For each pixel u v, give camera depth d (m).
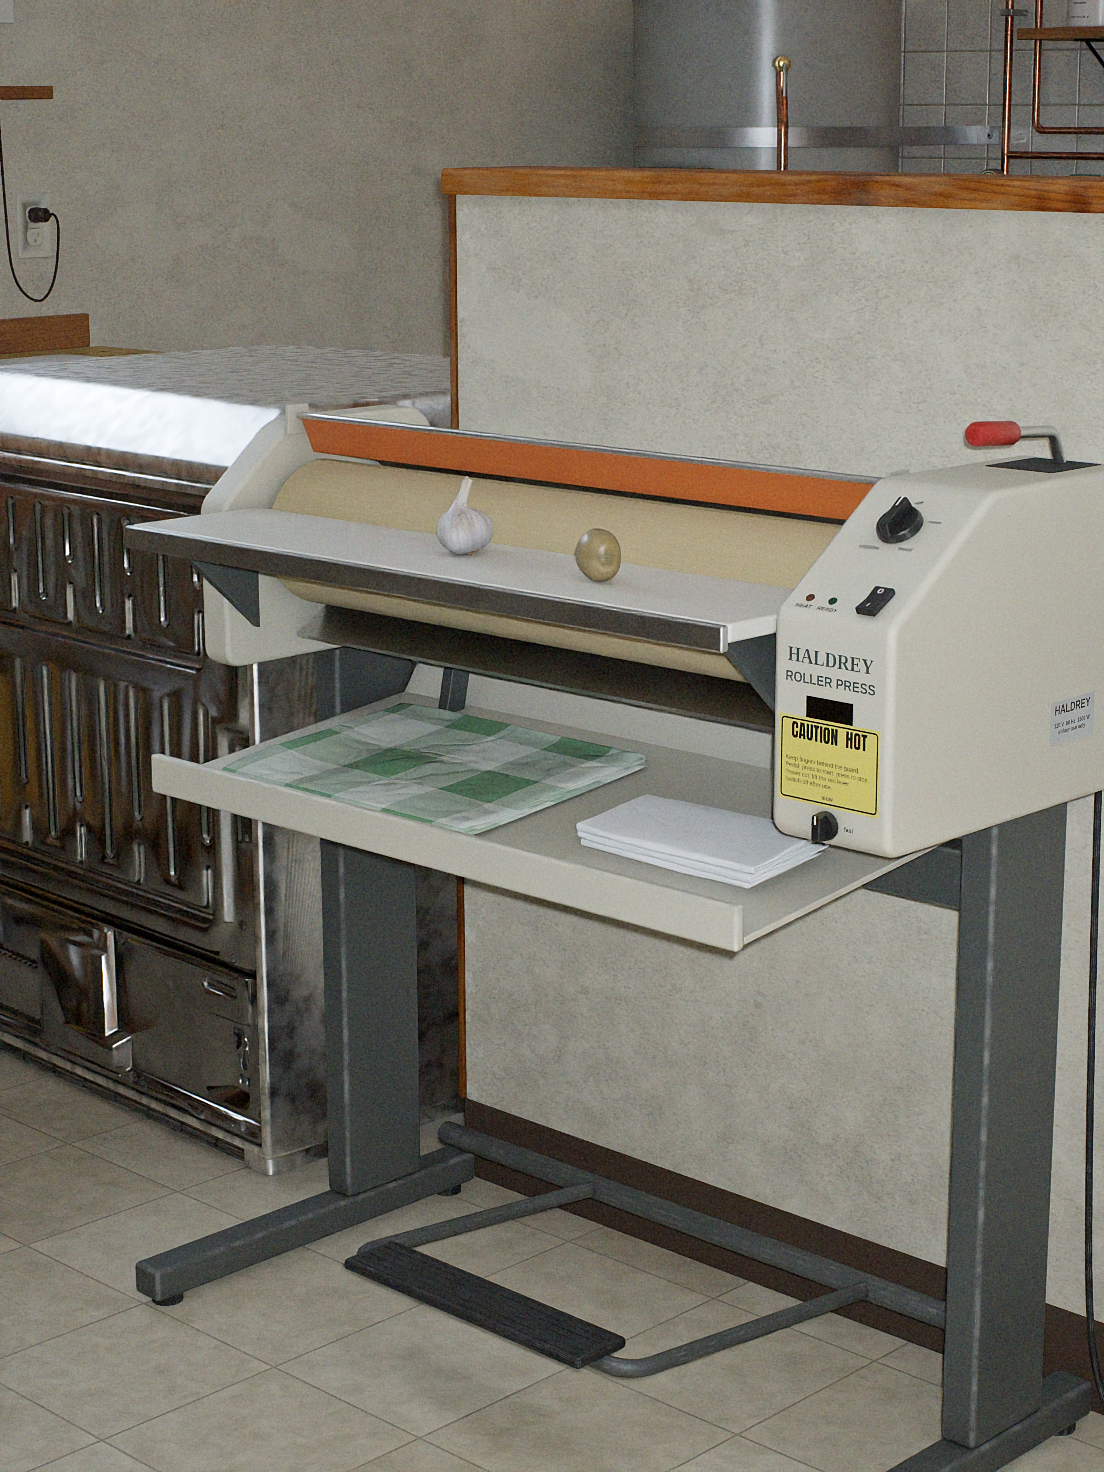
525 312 3.092
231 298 5.103
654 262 2.942
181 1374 2.872
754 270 2.846
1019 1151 2.567
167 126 4.932
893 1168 2.920
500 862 2.522
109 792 3.515
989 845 2.459
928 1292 2.909
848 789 2.266
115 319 4.918
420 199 5.408
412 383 3.462
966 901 2.488
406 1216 3.282
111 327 4.914
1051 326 2.599
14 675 3.627
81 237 4.835
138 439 3.339
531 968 3.271
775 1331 2.968
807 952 2.955
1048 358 2.608
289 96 5.126
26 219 4.739
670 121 5.389
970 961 2.496
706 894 2.442
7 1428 2.754
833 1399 2.810
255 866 3.276
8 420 3.551
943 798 2.295
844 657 2.246
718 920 2.339
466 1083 3.407
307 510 2.895
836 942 2.923
